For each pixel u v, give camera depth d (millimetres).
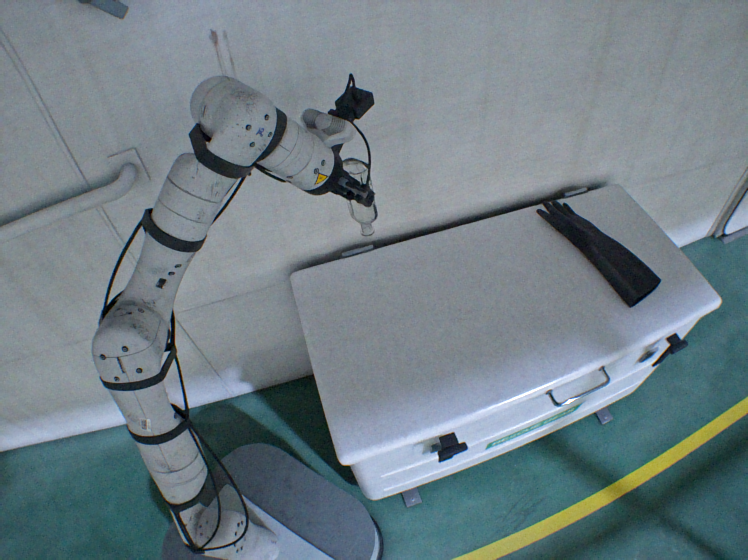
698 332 1489
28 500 1204
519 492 1203
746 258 1710
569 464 1240
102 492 1241
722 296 1586
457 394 815
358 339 910
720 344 1440
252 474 1018
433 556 1103
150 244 459
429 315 938
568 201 1146
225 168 427
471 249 1053
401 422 786
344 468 1300
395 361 871
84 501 1215
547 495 1186
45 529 1142
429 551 1114
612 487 1168
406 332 914
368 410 806
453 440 780
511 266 1010
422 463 961
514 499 1191
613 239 991
